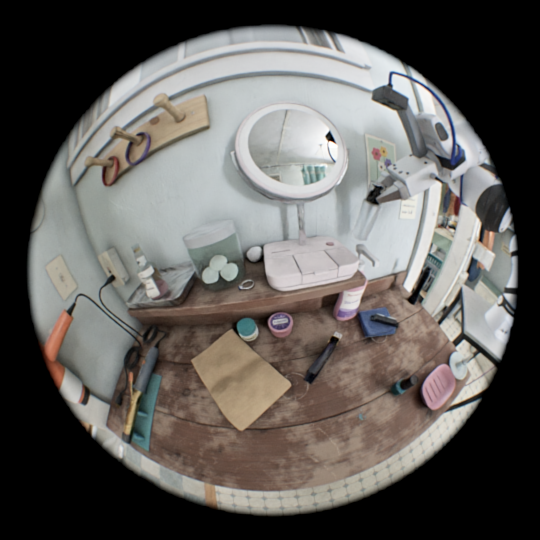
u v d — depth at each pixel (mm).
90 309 183
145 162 157
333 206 261
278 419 173
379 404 145
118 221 205
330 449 100
